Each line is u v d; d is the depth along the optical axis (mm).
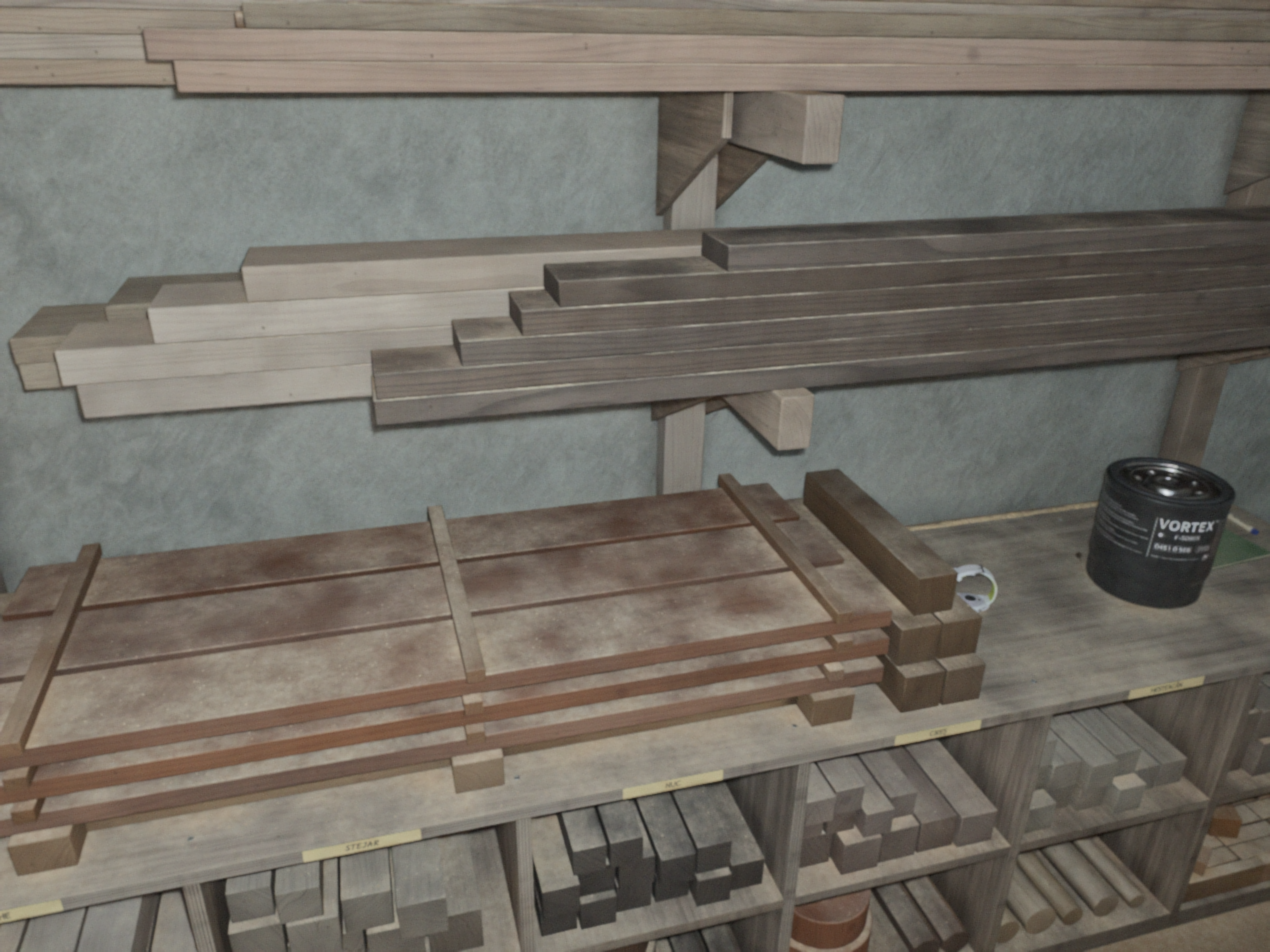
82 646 1152
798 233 1156
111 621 1201
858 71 1092
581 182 1425
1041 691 1353
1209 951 1689
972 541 1750
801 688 1259
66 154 1230
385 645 1162
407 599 1256
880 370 1208
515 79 995
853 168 1534
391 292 1099
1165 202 1726
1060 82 1167
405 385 1047
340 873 1281
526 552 1382
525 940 1248
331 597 1258
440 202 1381
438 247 1151
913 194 1582
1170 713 1609
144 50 1012
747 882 1372
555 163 1403
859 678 1281
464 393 1070
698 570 1333
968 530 1789
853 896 1532
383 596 1262
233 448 1444
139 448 1406
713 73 1049
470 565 1337
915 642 1292
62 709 1046
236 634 1179
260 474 1472
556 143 1392
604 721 1190
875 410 1737
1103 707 1677
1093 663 1415
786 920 1378
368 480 1524
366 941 1281
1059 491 1941
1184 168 1707
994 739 1465
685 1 1141
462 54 973
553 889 1246
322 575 1309
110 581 1287
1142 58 1184
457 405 1072
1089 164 1650
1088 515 1852
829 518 1520
